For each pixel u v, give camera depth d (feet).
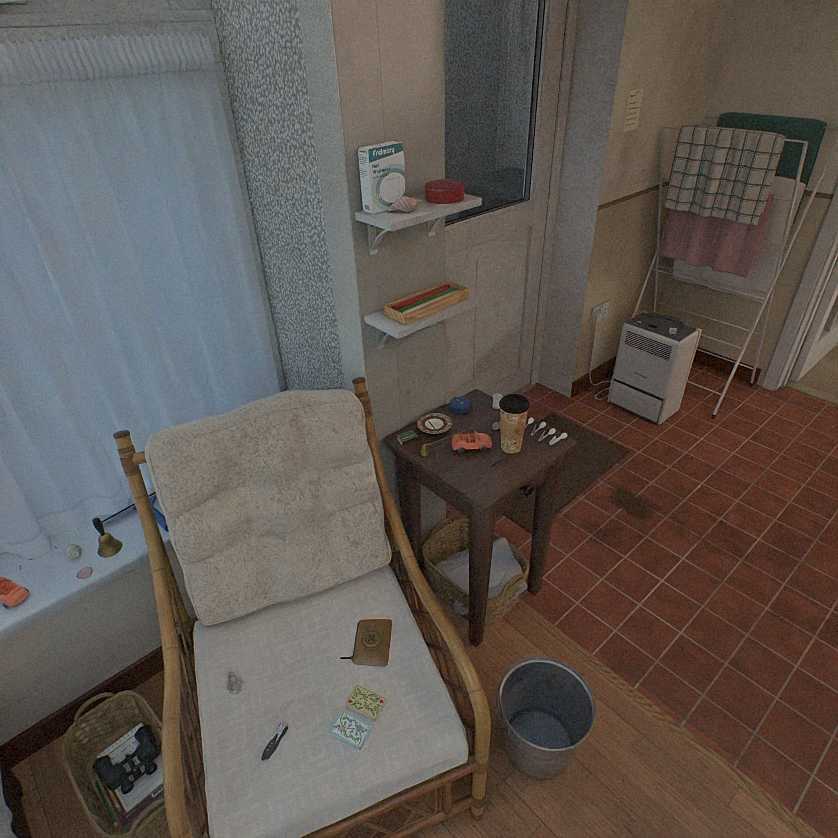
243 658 4.488
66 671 5.307
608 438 9.090
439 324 5.485
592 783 5.050
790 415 9.452
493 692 5.752
